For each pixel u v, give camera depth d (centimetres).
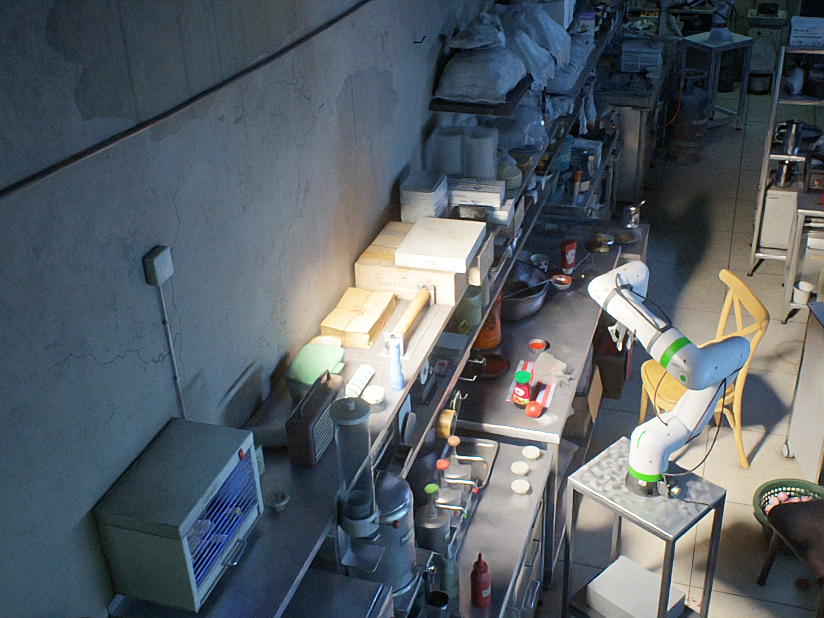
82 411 209.6
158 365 236.2
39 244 189.8
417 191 373.0
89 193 202.6
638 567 400.1
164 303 235.3
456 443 340.9
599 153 627.3
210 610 228.8
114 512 216.1
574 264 503.2
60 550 208.3
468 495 350.7
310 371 296.9
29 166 184.4
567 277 472.7
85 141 199.3
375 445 281.4
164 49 221.7
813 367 463.9
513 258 434.3
